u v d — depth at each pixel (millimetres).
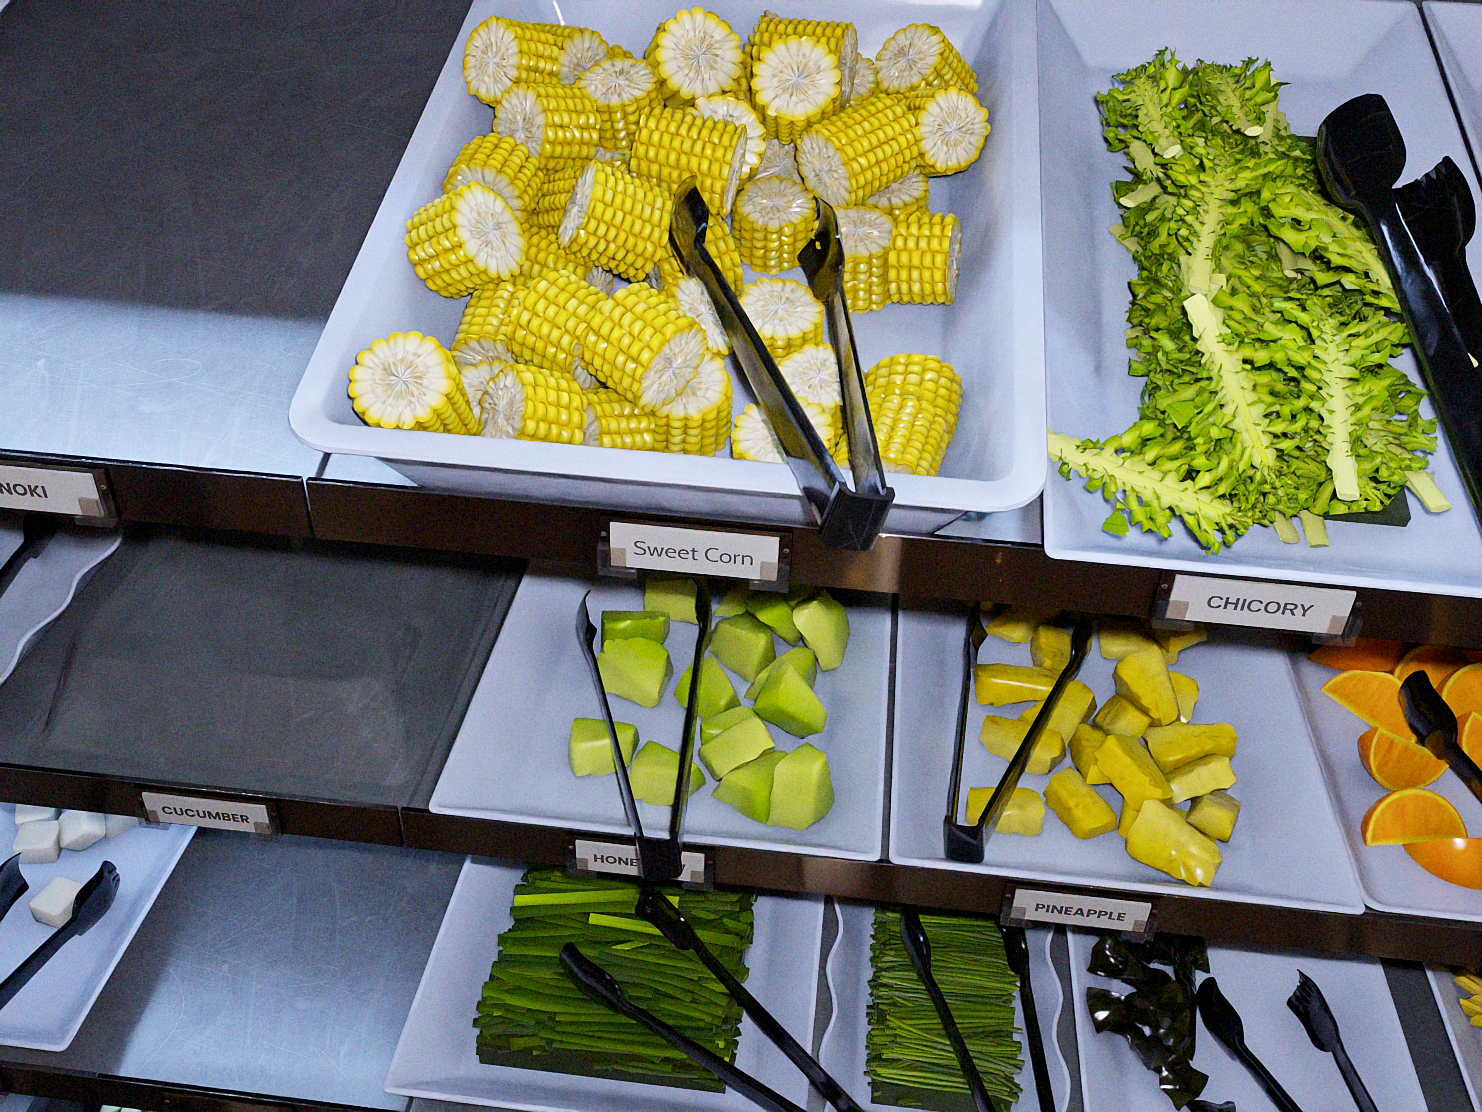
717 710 915
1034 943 1029
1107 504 645
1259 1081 926
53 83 877
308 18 924
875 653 946
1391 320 729
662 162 683
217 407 697
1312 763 864
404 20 923
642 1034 922
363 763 892
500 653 928
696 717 873
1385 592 616
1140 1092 950
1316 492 643
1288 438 650
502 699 904
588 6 853
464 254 655
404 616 1017
